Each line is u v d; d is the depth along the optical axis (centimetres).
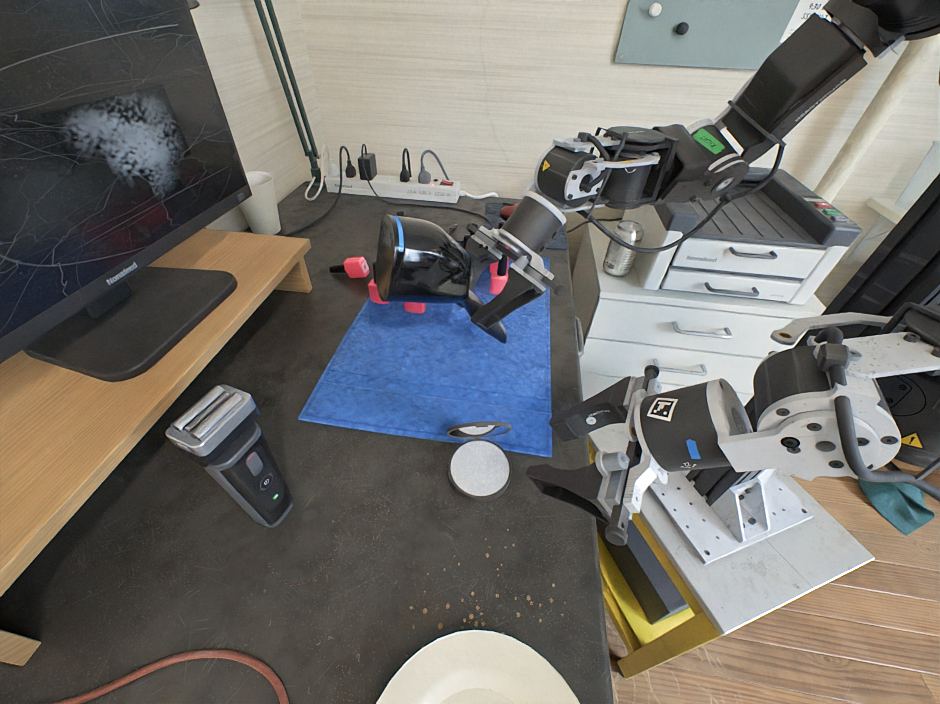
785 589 59.6
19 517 30.0
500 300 44.1
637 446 29.0
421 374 53.8
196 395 50.7
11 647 29.5
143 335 43.5
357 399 50.3
